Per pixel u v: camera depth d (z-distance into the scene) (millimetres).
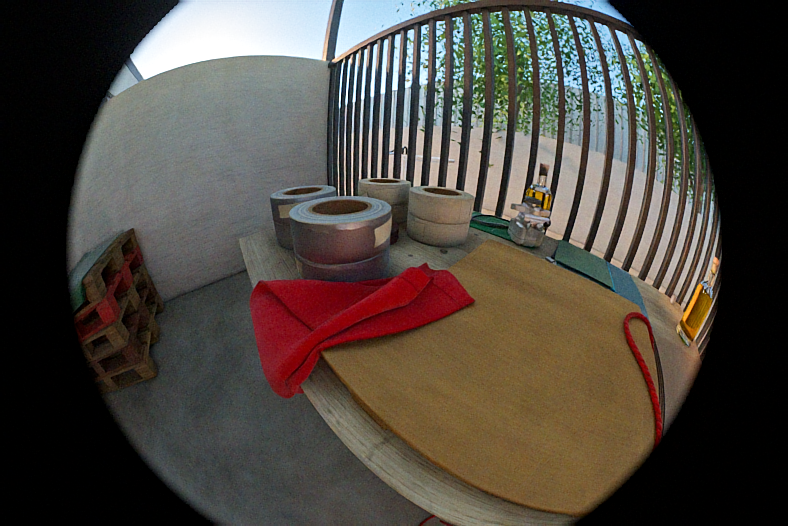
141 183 550
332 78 1324
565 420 72
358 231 216
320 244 213
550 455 52
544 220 378
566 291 217
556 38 279
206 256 1190
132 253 534
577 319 166
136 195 536
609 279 273
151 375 356
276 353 150
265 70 941
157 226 771
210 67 585
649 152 223
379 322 166
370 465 83
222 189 1147
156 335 592
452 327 173
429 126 912
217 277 1310
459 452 74
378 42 872
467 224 396
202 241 1134
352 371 129
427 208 372
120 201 401
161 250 839
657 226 275
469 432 86
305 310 197
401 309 184
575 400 83
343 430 106
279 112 1226
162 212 784
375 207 263
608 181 417
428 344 156
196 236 1081
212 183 1065
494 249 330
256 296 221
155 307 709
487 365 134
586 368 106
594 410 66
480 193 850
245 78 865
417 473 77
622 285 262
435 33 646
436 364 138
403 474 77
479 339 159
